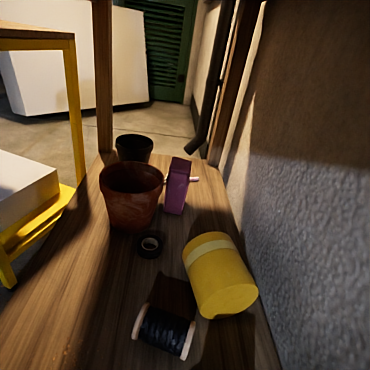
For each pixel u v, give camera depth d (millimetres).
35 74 1614
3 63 1623
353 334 305
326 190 385
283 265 487
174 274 524
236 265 425
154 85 2640
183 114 2433
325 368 344
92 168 841
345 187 346
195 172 920
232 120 972
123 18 1960
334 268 350
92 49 1847
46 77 1668
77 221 617
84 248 548
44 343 379
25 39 507
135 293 474
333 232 360
